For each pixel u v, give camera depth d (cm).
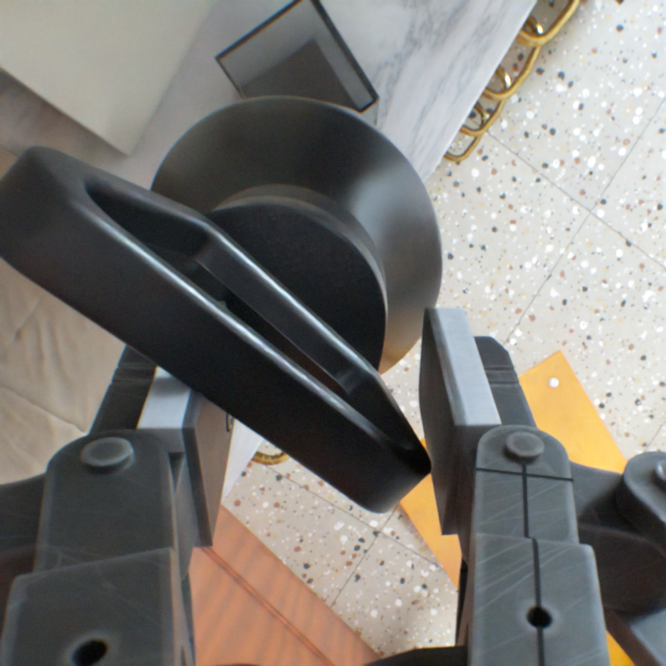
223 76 55.7
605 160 144.6
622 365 152.3
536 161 142.7
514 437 9.1
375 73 57.1
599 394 152.7
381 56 57.0
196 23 53.7
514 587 6.7
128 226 10.2
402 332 17.5
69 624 6.0
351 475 10.8
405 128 58.1
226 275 12.0
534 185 143.4
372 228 15.3
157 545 7.4
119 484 8.0
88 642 5.9
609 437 153.3
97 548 7.3
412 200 16.9
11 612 6.1
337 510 148.8
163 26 49.3
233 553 130.5
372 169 16.1
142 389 10.3
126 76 48.3
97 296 8.8
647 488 8.8
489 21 57.7
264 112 16.0
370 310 13.1
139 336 9.1
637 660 9.6
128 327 9.0
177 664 6.0
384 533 151.1
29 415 57.6
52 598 6.2
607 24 140.5
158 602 6.2
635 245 148.4
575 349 150.3
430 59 57.6
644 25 141.5
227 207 12.3
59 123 54.8
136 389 10.2
